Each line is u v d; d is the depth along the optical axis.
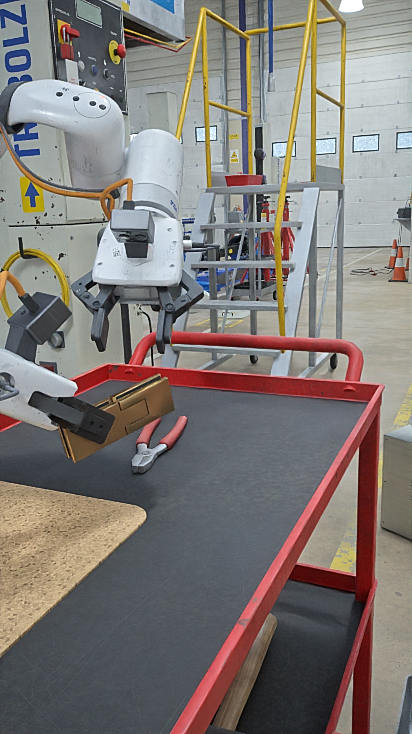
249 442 0.826
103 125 0.738
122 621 0.477
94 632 0.466
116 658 0.438
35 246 1.918
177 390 1.075
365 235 16.143
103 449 0.822
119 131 0.756
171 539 0.592
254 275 4.706
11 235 1.945
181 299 0.708
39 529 0.615
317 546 2.225
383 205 15.785
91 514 0.641
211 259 3.992
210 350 3.445
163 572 0.539
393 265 11.069
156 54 17.286
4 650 0.447
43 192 1.857
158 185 0.758
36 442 0.857
